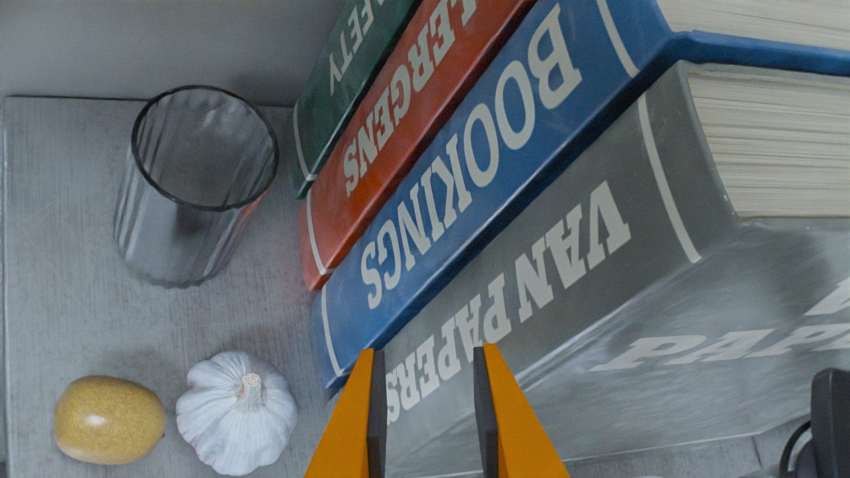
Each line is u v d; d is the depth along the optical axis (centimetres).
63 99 51.3
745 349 33.9
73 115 51.1
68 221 48.4
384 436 16.3
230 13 48.7
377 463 14.8
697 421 46.9
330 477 13.2
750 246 23.4
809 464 32.2
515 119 31.0
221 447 43.0
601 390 35.5
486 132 32.8
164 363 47.0
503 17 32.2
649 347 30.8
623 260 25.9
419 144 39.0
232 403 43.0
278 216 53.2
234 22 49.4
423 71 37.6
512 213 33.2
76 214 48.7
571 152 29.7
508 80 31.5
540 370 30.9
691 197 23.3
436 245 36.7
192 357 47.7
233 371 43.8
